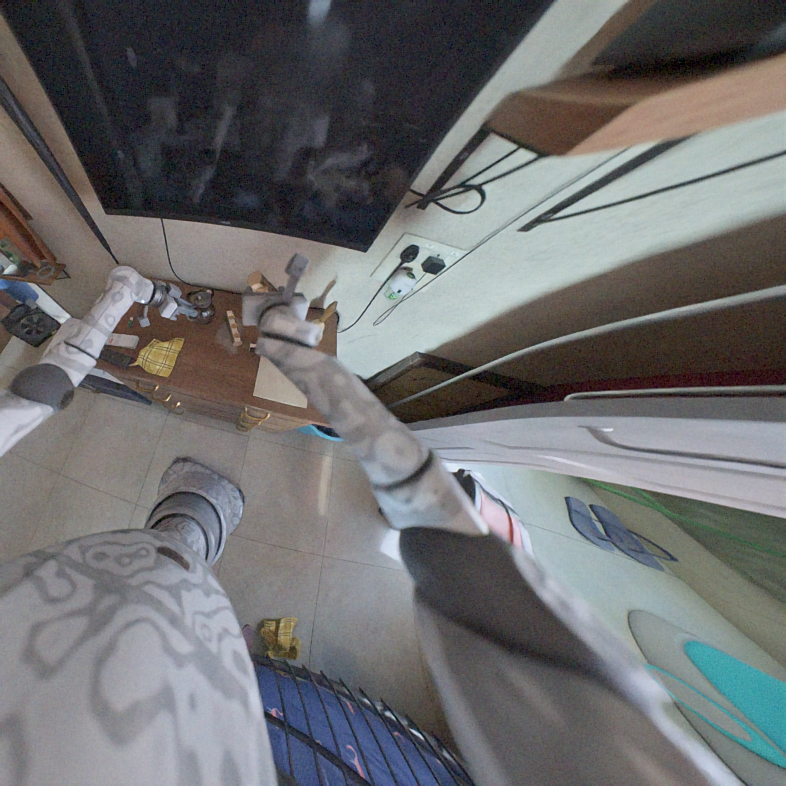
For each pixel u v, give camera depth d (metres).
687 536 0.960
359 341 0.832
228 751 0.130
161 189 0.410
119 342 0.636
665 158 0.267
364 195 0.324
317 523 1.072
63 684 0.114
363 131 0.248
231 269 0.670
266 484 1.166
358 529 1.049
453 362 0.747
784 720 0.776
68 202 0.552
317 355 0.209
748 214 0.306
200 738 0.125
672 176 0.278
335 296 0.654
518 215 0.318
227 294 0.741
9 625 0.129
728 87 0.154
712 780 0.088
